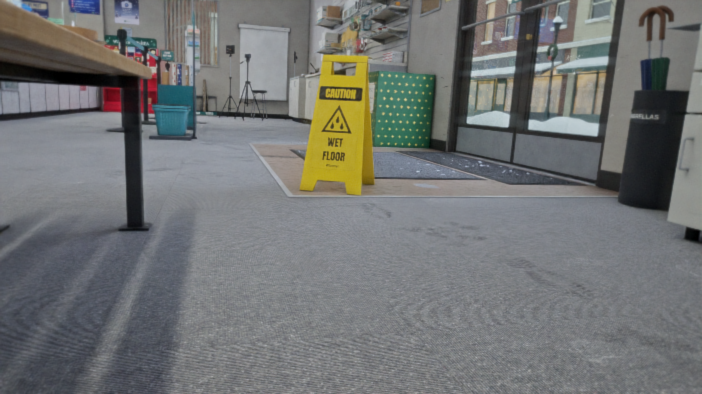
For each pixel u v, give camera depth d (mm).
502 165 3553
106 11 9960
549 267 1233
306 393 643
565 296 1039
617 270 1238
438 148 4640
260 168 2768
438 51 4653
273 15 10804
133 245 1234
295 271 1106
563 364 753
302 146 4287
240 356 727
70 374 658
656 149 2078
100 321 815
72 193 1823
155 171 2457
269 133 5852
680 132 2050
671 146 2060
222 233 1387
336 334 813
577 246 1448
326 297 966
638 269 1255
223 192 1998
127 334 775
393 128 4672
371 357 744
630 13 2500
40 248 1173
